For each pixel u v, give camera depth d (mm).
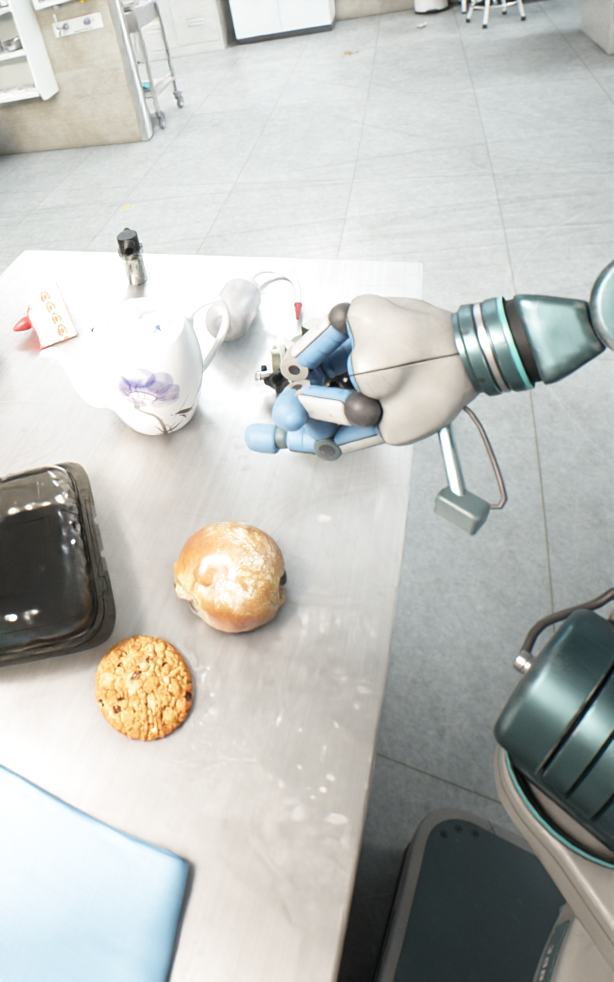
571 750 260
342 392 352
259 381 671
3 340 978
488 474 1237
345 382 567
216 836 342
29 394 835
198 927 303
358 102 3385
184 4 5500
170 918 305
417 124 2881
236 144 3437
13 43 3886
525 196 2057
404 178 2480
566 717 267
